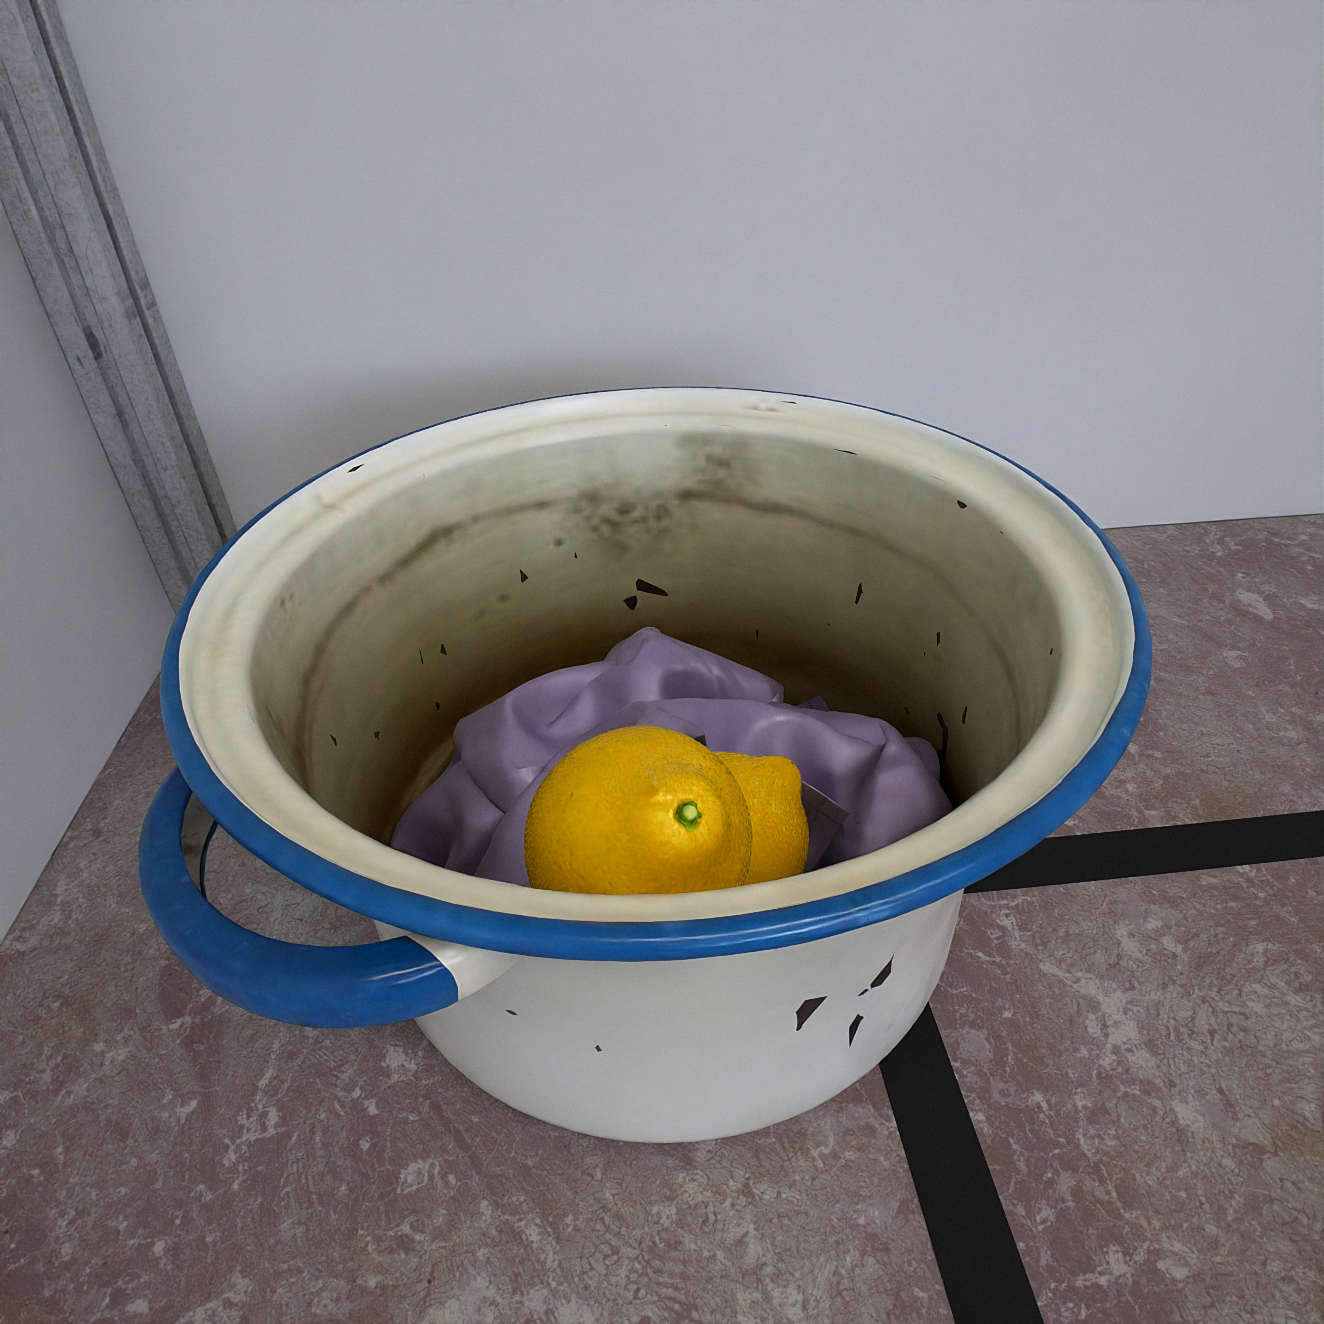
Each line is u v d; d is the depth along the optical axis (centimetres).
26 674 39.3
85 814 42.1
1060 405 54.8
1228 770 41.6
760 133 44.2
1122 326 52.0
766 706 32.2
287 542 31.1
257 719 23.9
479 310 48.3
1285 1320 23.8
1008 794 20.0
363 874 18.8
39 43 36.5
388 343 48.9
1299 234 49.4
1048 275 49.8
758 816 25.7
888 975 25.8
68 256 41.8
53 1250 26.5
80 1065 31.6
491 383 50.8
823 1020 25.2
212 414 50.3
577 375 51.0
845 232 47.5
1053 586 27.4
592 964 20.7
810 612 41.1
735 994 22.2
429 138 43.0
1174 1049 30.6
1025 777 20.4
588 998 22.2
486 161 43.8
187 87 40.6
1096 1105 29.2
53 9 37.6
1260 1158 27.4
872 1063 29.1
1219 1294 24.5
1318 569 55.7
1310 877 36.3
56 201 39.5
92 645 44.7
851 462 36.7
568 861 20.2
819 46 42.0
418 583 37.0
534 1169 28.4
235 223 44.4
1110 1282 24.9
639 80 42.3
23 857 38.0
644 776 20.0
